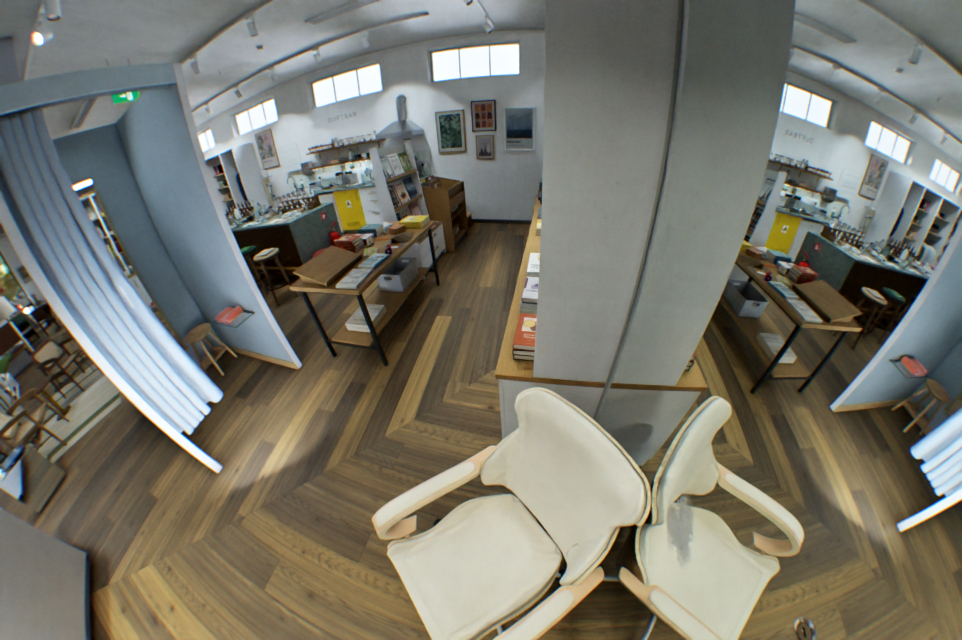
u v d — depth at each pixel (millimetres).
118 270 709
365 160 4334
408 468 1446
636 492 485
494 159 4304
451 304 2832
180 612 513
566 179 629
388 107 3940
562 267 770
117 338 720
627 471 514
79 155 656
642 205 631
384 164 2670
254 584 778
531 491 830
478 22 2757
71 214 449
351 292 1659
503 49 3363
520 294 1545
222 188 4747
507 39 3161
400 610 837
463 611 610
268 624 648
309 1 1514
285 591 798
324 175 4716
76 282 509
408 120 3981
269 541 978
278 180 4934
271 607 716
